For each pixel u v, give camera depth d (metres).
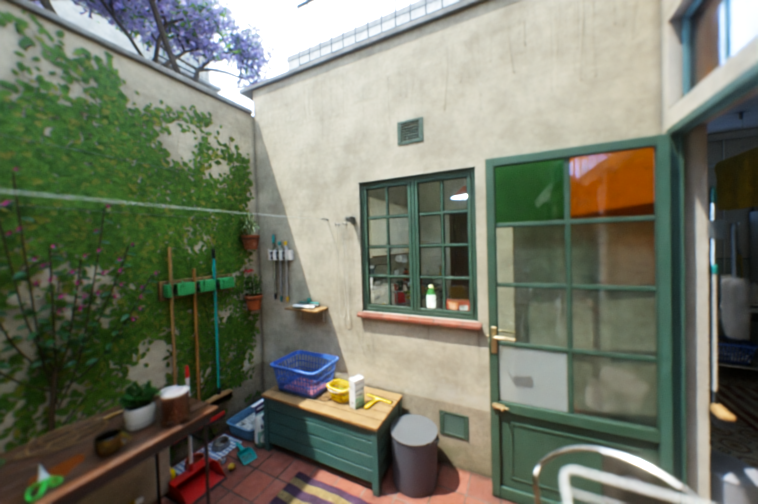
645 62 1.472
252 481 1.902
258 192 2.764
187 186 2.191
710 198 1.374
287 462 2.060
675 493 0.929
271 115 2.657
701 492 1.401
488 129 1.819
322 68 2.382
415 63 2.021
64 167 1.598
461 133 1.894
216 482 1.898
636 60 1.488
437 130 1.965
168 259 2.021
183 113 2.174
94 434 1.329
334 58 2.315
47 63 1.551
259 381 2.767
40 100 1.522
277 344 2.711
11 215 1.429
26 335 1.469
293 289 2.600
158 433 1.332
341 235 2.347
